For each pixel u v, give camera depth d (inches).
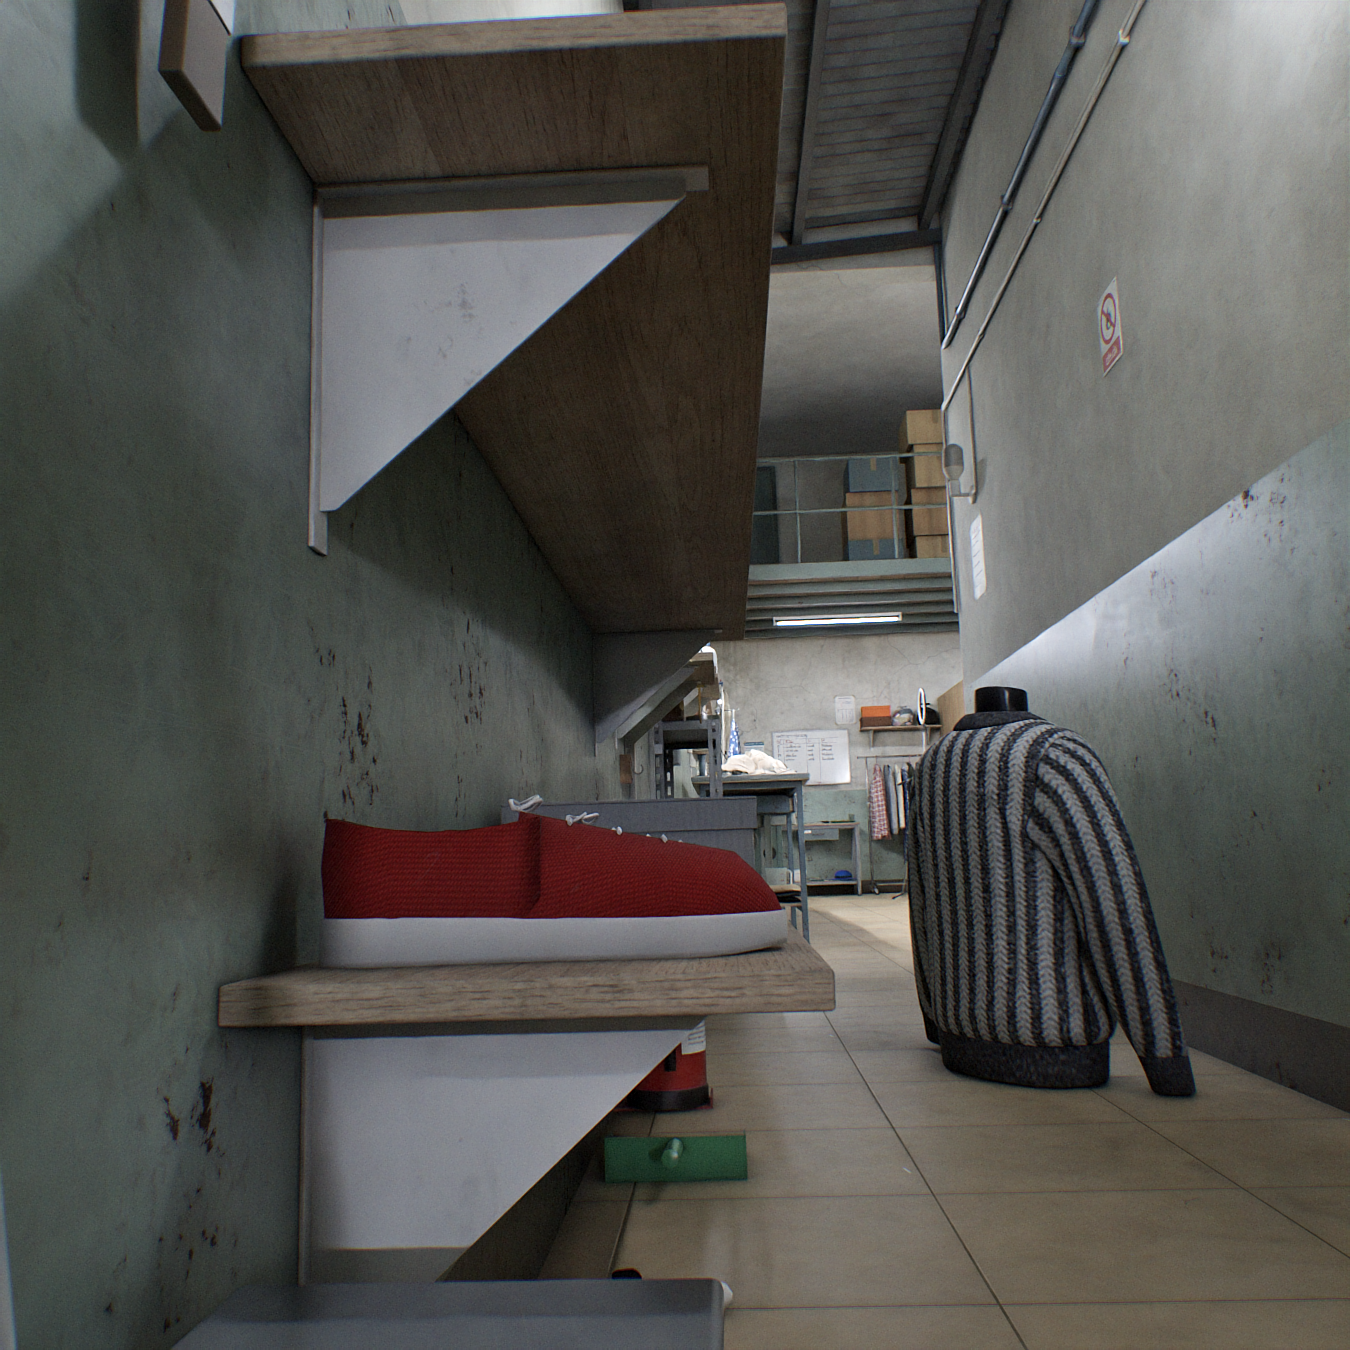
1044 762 91.43
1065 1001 89.85
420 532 36.94
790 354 430.14
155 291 19.83
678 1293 18.53
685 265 32.43
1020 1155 70.95
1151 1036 86.28
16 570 15.61
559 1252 56.05
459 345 27.73
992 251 168.67
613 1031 25.33
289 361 26.02
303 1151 24.85
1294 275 82.22
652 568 66.31
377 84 24.52
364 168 27.46
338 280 28.10
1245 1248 53.64
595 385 40.45
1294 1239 54.63
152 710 19.18
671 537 60.00
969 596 192.94
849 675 524.10
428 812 36.62
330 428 27.57
